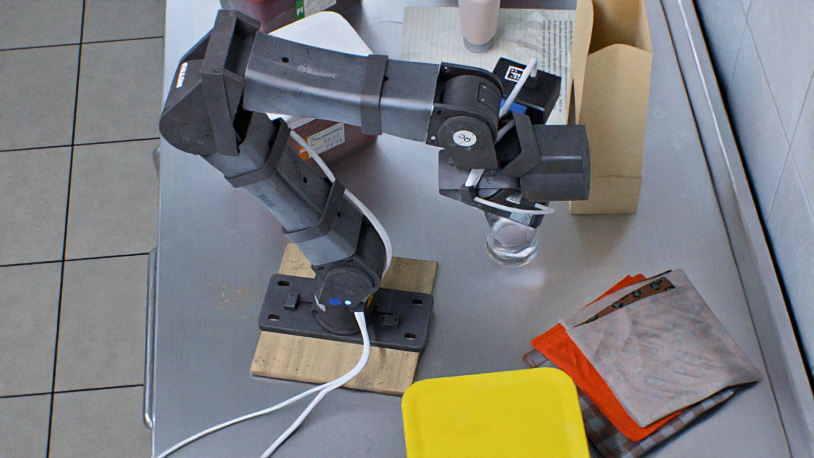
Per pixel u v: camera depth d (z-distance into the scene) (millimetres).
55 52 3048
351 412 1473
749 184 1621
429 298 1535
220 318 1551
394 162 1683
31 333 2597
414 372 1490
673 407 1434
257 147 1279
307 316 1525
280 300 1539
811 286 1425
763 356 1504
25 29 3094
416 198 1648
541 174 1254
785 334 1448
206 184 1670
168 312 1558
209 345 1529
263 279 1582
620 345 1495
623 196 1598
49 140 2891
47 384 2528
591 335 1501
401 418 1467
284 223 1355
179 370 1511
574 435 1332
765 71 1520
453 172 1277
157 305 1564
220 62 1185
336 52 1225
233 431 1463
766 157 1543
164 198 1659
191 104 1217
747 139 1613
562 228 1615
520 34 1809
